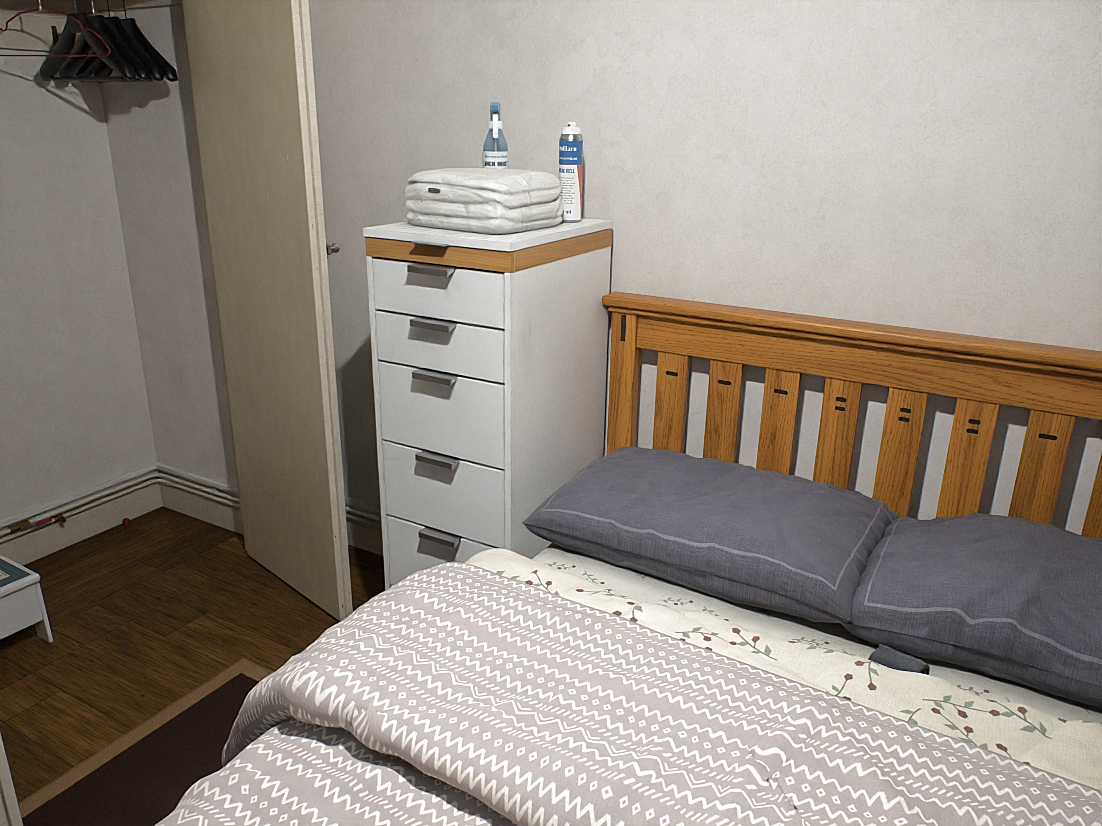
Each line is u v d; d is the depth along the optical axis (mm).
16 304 2751
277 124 2192
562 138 2043
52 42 2684
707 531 1713
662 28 2010
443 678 1291
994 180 1755
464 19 2267
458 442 2001
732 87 1967
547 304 1953
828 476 2051
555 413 2084
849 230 1926
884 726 1187
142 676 2353
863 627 1561
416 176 1958
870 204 1888
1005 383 1792
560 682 1287
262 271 2429
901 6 1752
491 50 2253
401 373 2031
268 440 2653
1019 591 1478
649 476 1957
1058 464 1789
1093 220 1689
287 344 2425
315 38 2535
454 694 1265
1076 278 1731
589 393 2230
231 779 1177
